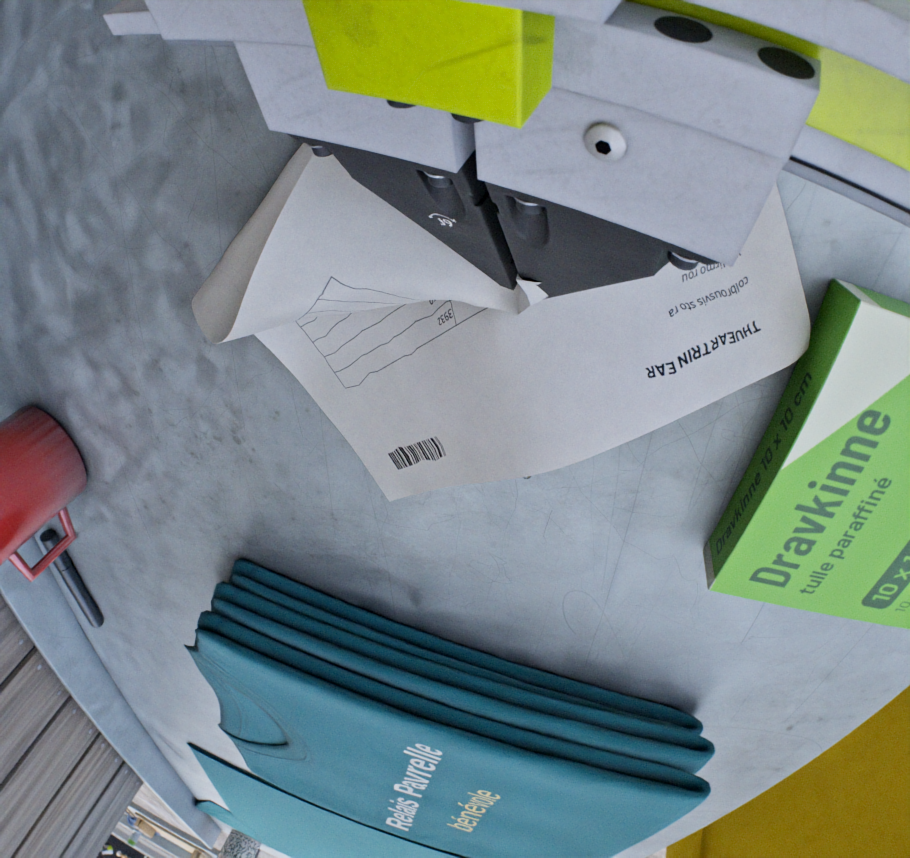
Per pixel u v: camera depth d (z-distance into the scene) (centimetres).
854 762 67.7
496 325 16.6
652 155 6.1
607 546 24.2
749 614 24.1
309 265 13.7
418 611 30.7
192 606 39.5
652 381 16.3
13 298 27.4
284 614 30.0
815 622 23.2
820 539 18.0
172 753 74.4
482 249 12.1
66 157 21.2
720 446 20.0
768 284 15.7
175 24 7.5
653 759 25.9
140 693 59.8
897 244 14.2
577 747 26.2
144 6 9.0
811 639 23.9
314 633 29.7
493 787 29.3
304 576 32.1
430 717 27.2
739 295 15.8
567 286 12.0
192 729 60.6
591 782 24.9
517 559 26.2
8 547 27.5
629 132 6.0
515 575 26.8
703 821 38.3
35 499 29.3
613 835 29.2
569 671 30.1
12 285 26.9
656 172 6.3
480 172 7.9
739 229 6.4
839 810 63.3
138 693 60.2
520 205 8.7
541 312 16.2
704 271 15.7
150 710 62.9
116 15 9.2
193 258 22.3
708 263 7.5
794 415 16.8
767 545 18.8
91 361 27.9
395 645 29.8
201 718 56.2
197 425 27.8
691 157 5.9
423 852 62.4
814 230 15.0
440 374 19.5
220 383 25.6
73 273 24.8
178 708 57.2
